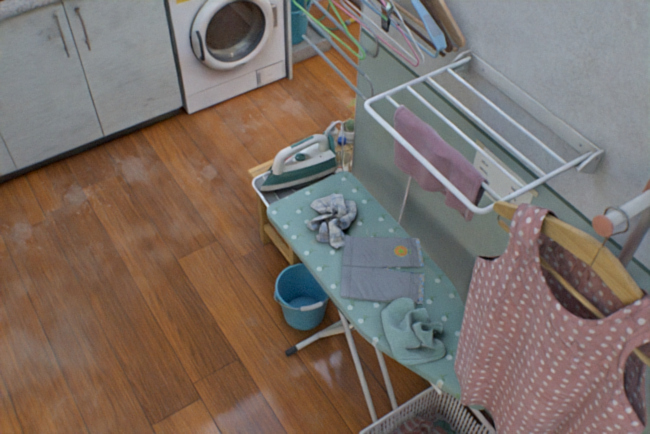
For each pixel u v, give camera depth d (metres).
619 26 1.314
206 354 2.705
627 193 1.470
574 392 1.264
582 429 1.282
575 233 1.113
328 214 2.073
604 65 1.382
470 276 2.169
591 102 1.451
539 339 1.257
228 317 2.817
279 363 2.680
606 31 1.344
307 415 2.540
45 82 3.009
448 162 1.475
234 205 3.221
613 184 1.493
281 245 2.893
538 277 1.197
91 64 3.078
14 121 3.049
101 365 2.671
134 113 3.390
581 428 1.285
